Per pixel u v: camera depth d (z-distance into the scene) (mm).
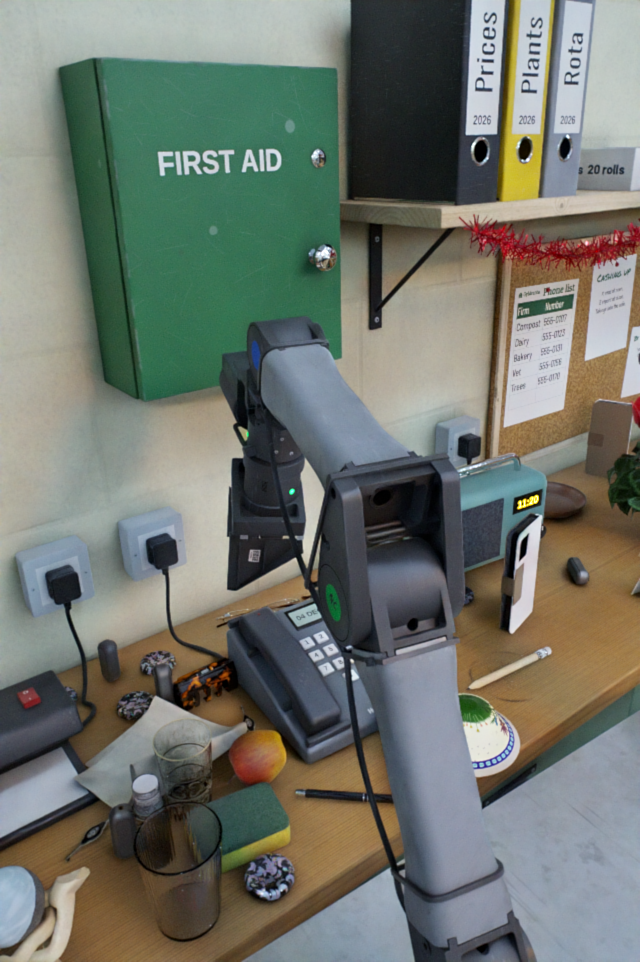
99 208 836
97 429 985
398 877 519
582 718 979
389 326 1239
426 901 484
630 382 1712
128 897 735
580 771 816
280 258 931
